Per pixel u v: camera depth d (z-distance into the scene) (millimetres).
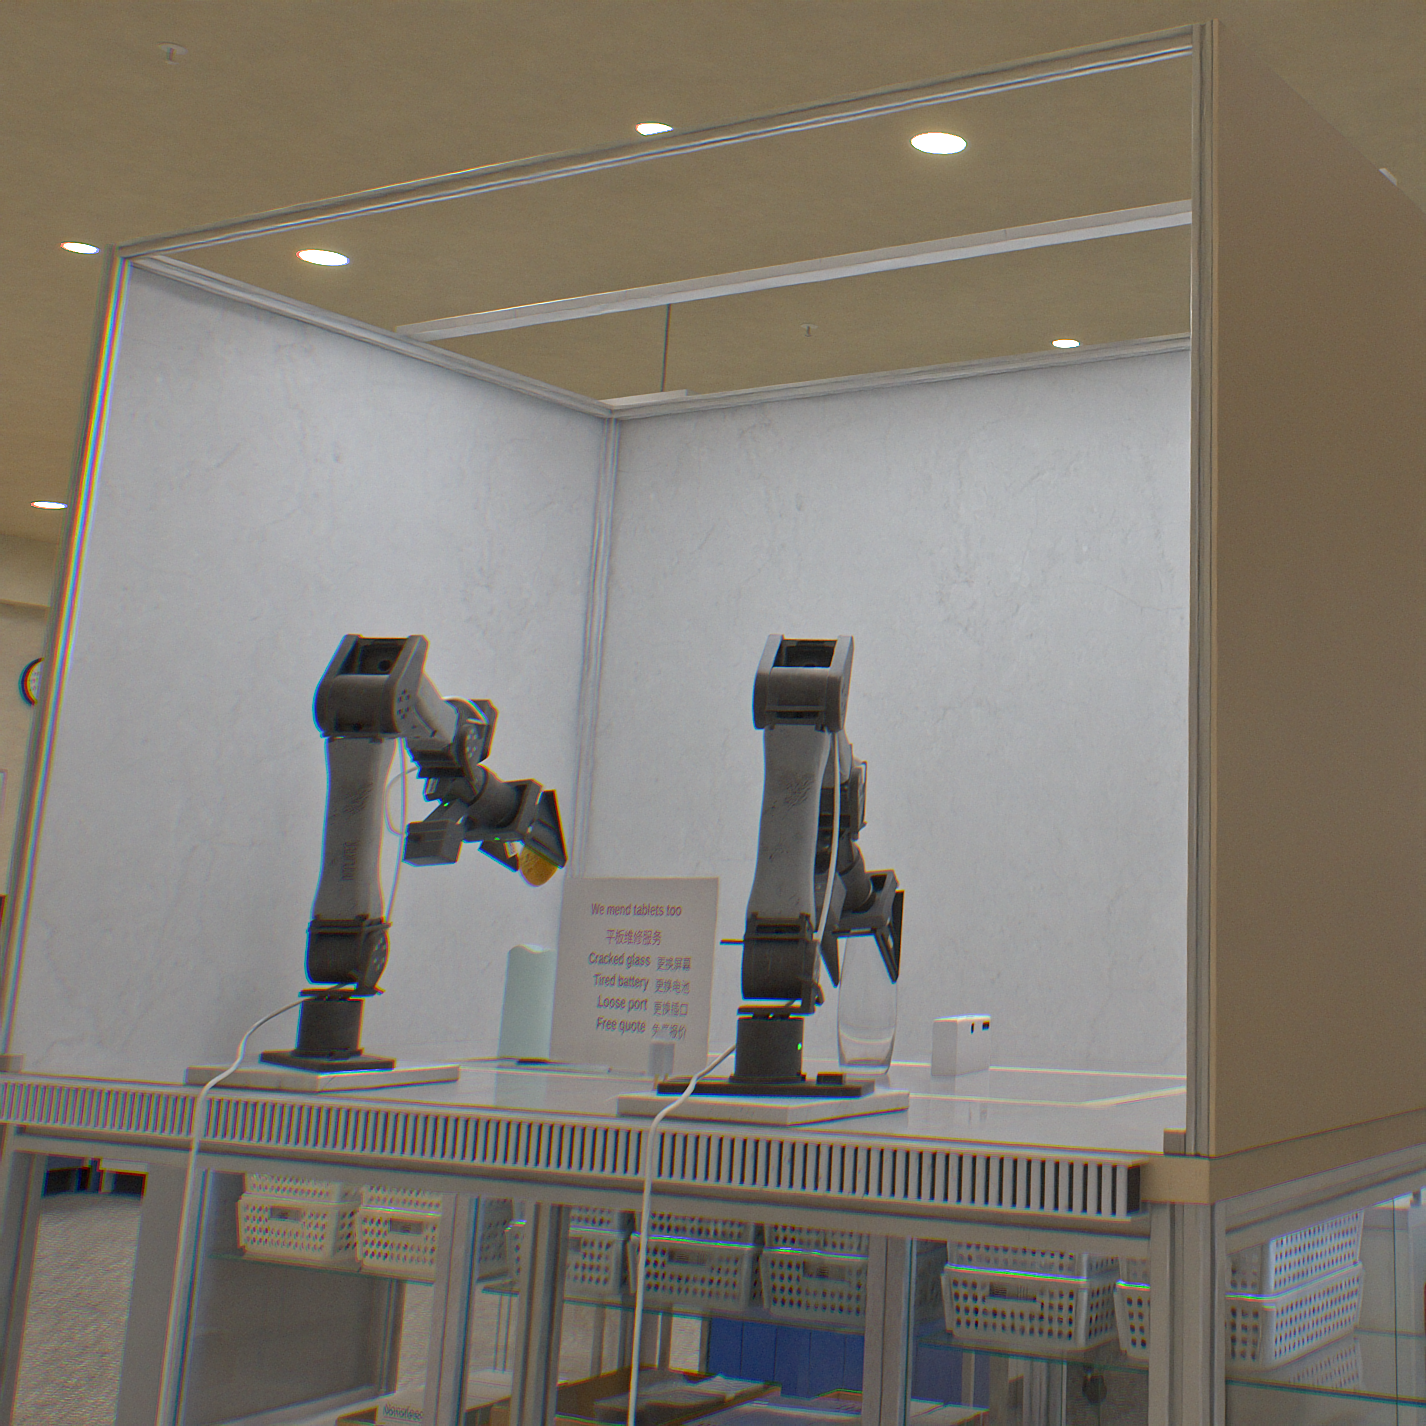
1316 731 1804
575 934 2349
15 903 2206
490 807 2496
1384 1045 1872
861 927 2272
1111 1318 2694
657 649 3034
